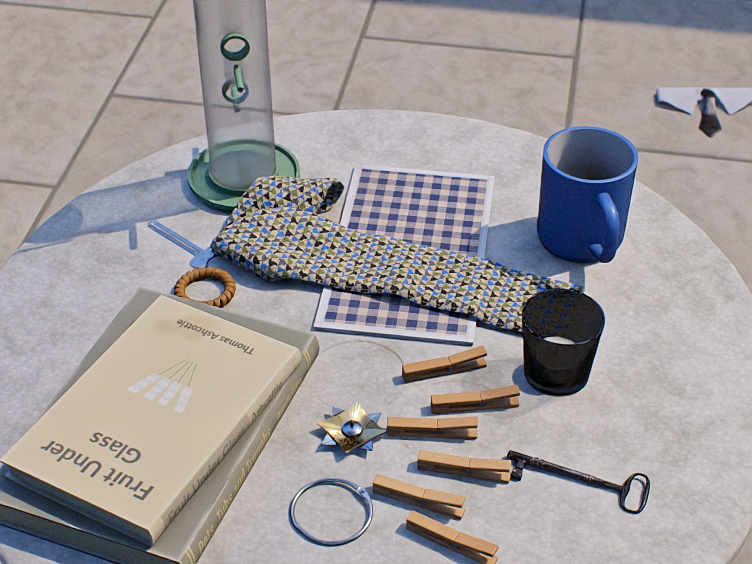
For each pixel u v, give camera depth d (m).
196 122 2.626
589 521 1.004
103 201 1.290
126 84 2.724
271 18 2.914
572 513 1.010
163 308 1.106
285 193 1.239
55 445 0.996
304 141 1.362
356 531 0.997
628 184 1.174
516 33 2.867
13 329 1.158
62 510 0.976
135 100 2.683
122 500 0.957
